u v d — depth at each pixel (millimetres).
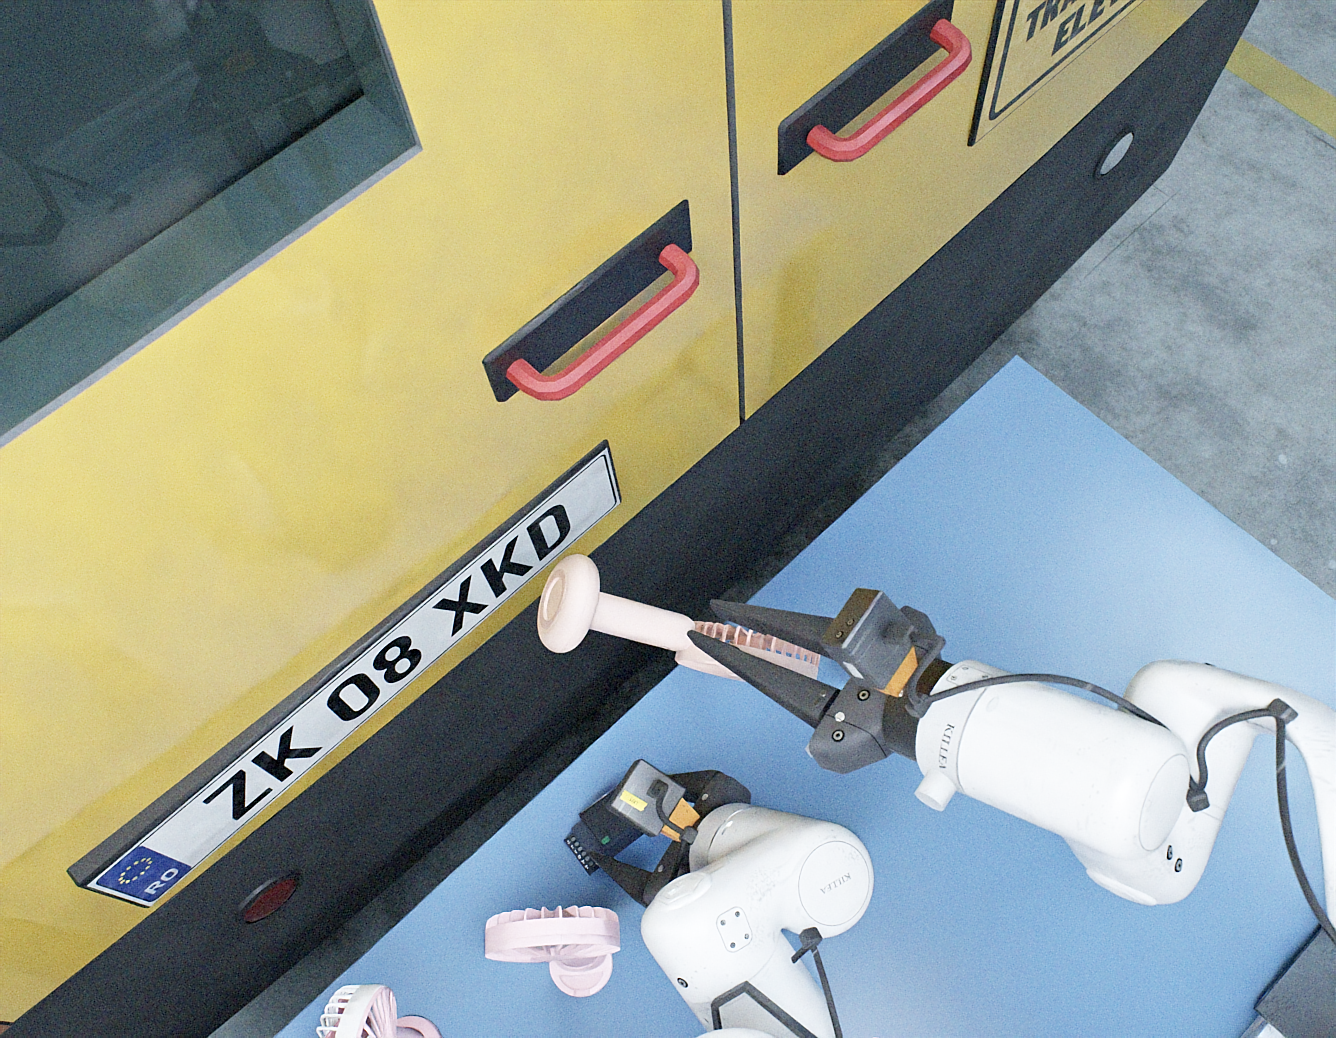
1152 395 2192
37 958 1052
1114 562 1270
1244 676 726
